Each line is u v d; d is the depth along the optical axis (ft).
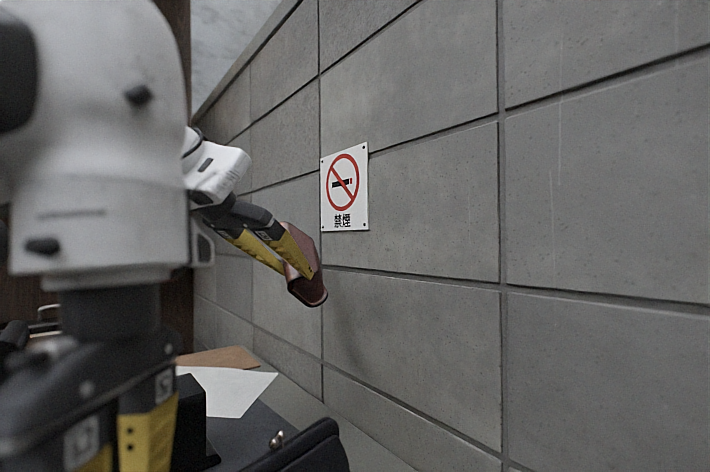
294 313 2.618
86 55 0.574
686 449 0.874
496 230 1.286
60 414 0.494
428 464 1.563
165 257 0.634
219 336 4.224
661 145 0.909
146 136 0.633
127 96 0.594
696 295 0.858
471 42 1.369
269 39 2.973
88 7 0.588
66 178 0.558
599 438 1.026
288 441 1.180
